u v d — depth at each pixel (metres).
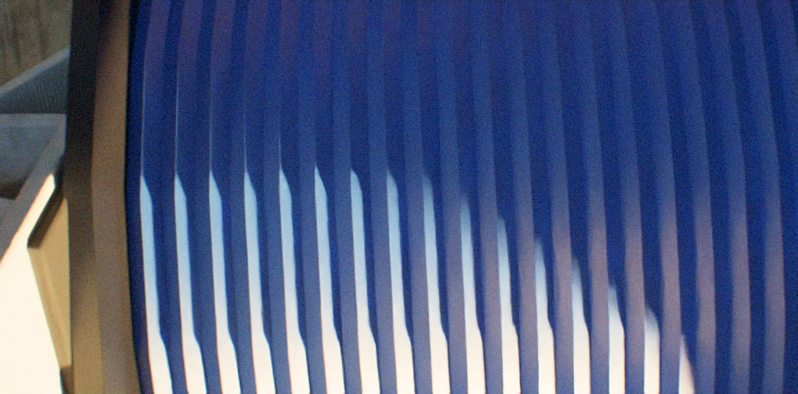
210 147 0.101
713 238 0.098
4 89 0.103
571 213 0.099
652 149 0.100
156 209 0.100
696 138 0.100
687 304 0.099
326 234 0.099
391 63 0.103
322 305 0.099
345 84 0.102
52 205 0.090
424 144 0.100
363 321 0.099
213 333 0.099
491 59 0.102
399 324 0.099
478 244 0.100
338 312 0.100
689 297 0.099
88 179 0.091
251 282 0.099
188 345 0.099
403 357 0.099
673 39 0.103
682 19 0.103
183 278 0.099
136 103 0.102
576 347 0.099
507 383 0.100
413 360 0.100
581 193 0.099
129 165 0.101
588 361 0.100
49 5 0.176
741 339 0.099
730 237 0.099
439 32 0.104
